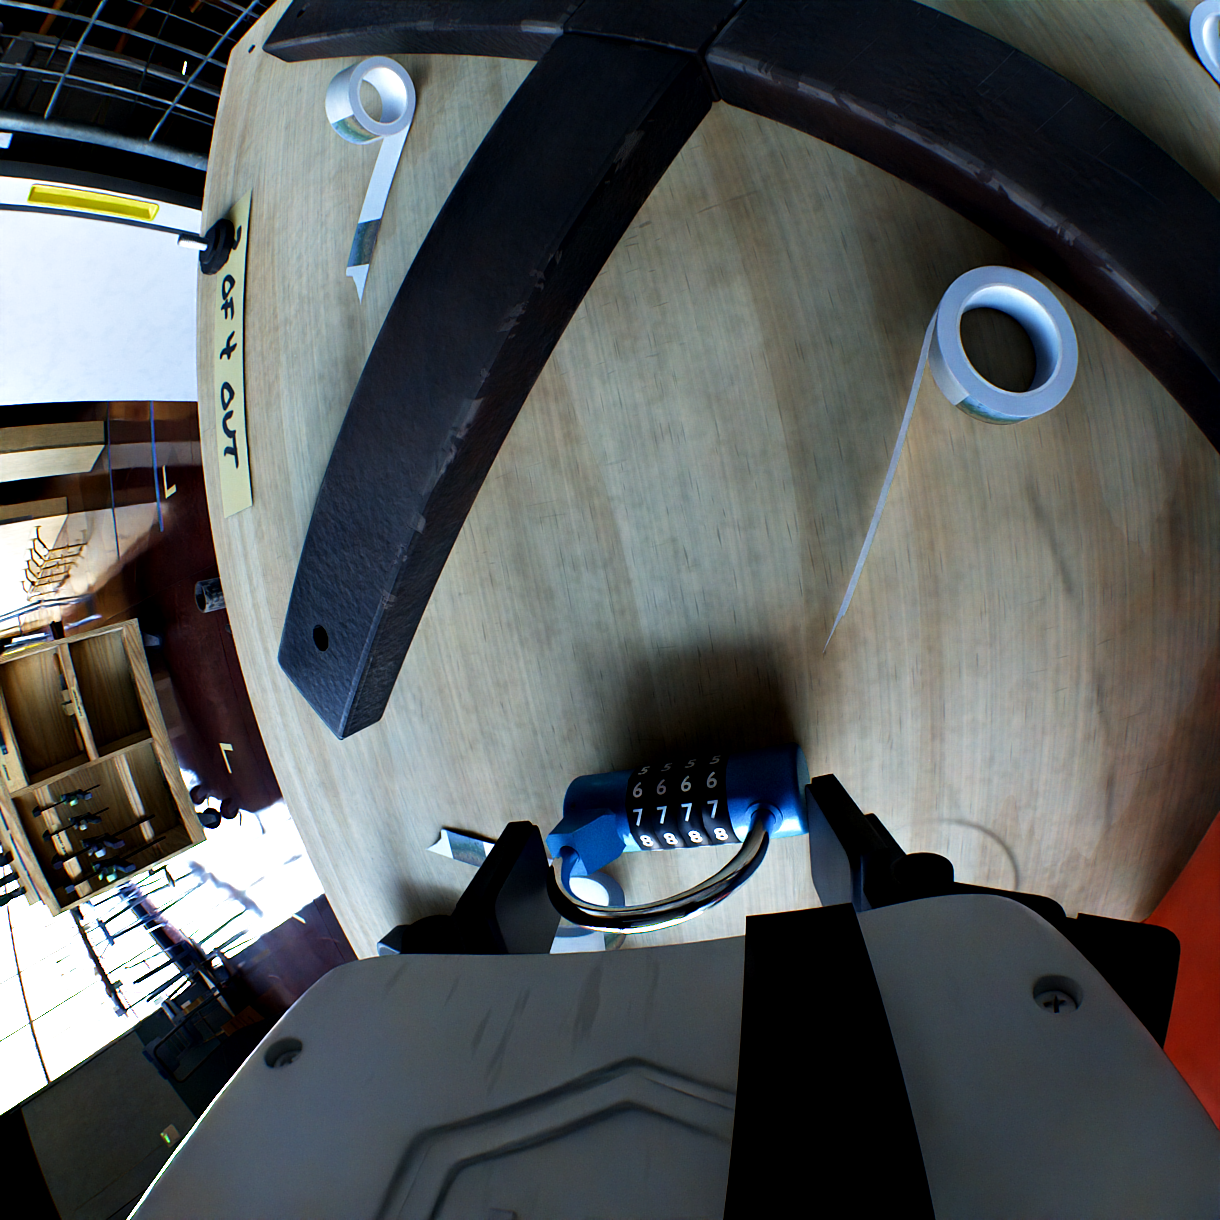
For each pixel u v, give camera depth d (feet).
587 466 0.486
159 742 4.953
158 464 4.663
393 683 0.638
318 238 0.564
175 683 5.483
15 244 0.809
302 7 0.400
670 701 0.504
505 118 0.350
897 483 0.383
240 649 0.824
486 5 0.317
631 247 0.420
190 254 1.635
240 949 7.629
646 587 0.489
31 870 3.034
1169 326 0.200
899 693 0.417
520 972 0.175
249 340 0.661
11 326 1.101
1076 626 0.340
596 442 0.477
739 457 0.430
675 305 0.419
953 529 0.372
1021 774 0.381
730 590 0.459
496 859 0.351
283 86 0.542
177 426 4.306
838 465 0.400
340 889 0.872
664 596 0.484
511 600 0.551
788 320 0.386
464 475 0.489
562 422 0.485
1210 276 0.164
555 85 0.325
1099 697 0.339
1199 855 0.213
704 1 0.253
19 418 9.856
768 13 0.240
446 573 0.578
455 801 0.657
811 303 0.375
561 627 0.534
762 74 0.270
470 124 0.443
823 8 0.222
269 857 5.302
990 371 0.330
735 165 0.363
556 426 0.489
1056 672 0.354
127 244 1.308
